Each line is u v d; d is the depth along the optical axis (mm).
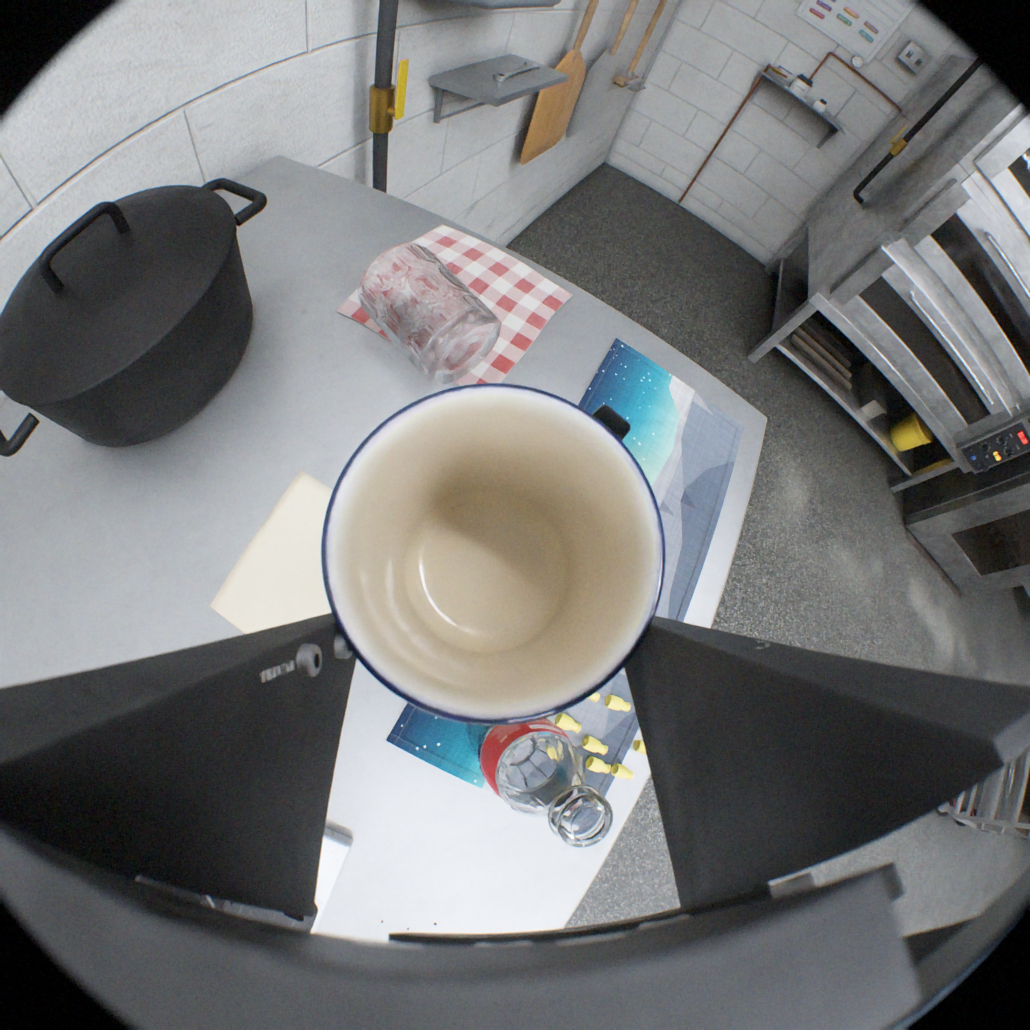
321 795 70
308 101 399
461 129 774
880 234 972
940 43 566
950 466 1499
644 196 2064
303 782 63
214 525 285
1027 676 2041
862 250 1064
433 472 133
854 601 1565
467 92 563
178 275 216
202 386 284
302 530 301
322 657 80
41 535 235
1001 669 1886
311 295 362
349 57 386
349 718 272
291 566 292
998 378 1010
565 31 737
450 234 421
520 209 1501
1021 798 921
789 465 1670
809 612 1477
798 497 1631
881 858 1230
